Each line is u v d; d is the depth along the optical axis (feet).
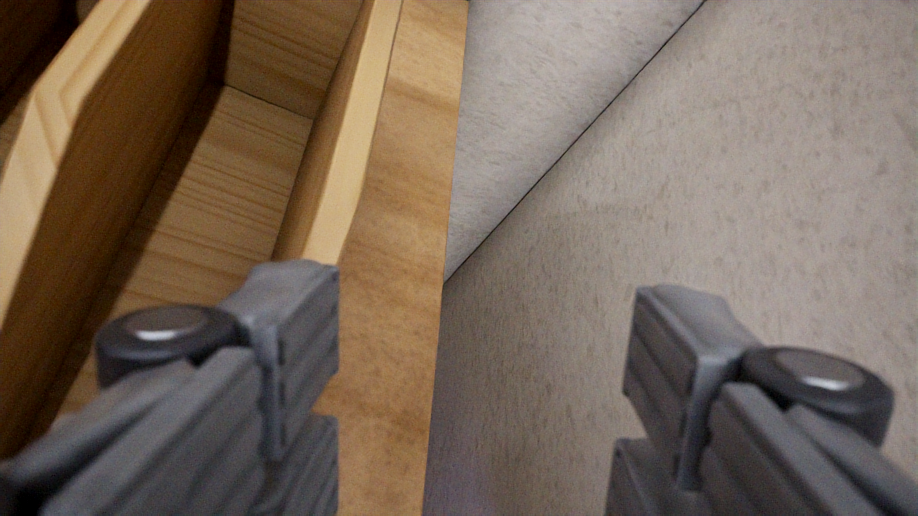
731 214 0.972
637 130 1.308
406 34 1.093
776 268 0.858
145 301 0.603
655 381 0.274
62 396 0.528
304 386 0.280
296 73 0.774
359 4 0.691
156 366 0.205
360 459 0.648
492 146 1.604
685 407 0.243
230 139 0.756
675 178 1.134
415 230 0.856
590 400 1.150
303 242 0.402
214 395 0.187
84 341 0.559
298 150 0.798
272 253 0.691
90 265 0.507
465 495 1.481
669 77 1.262
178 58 0.564
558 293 1.389
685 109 1.175
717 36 1.158
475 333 1.744
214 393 0.187
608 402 1.100
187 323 0.222
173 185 0.685
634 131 1.318
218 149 0.739
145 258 0.626
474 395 1.617
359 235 0.805
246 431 0.211
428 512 1.641
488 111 1.510
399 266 0.809
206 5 0.608
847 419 0.195
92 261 0.509
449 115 1.028
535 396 1.335
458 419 1.659
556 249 1.466
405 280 0.801
